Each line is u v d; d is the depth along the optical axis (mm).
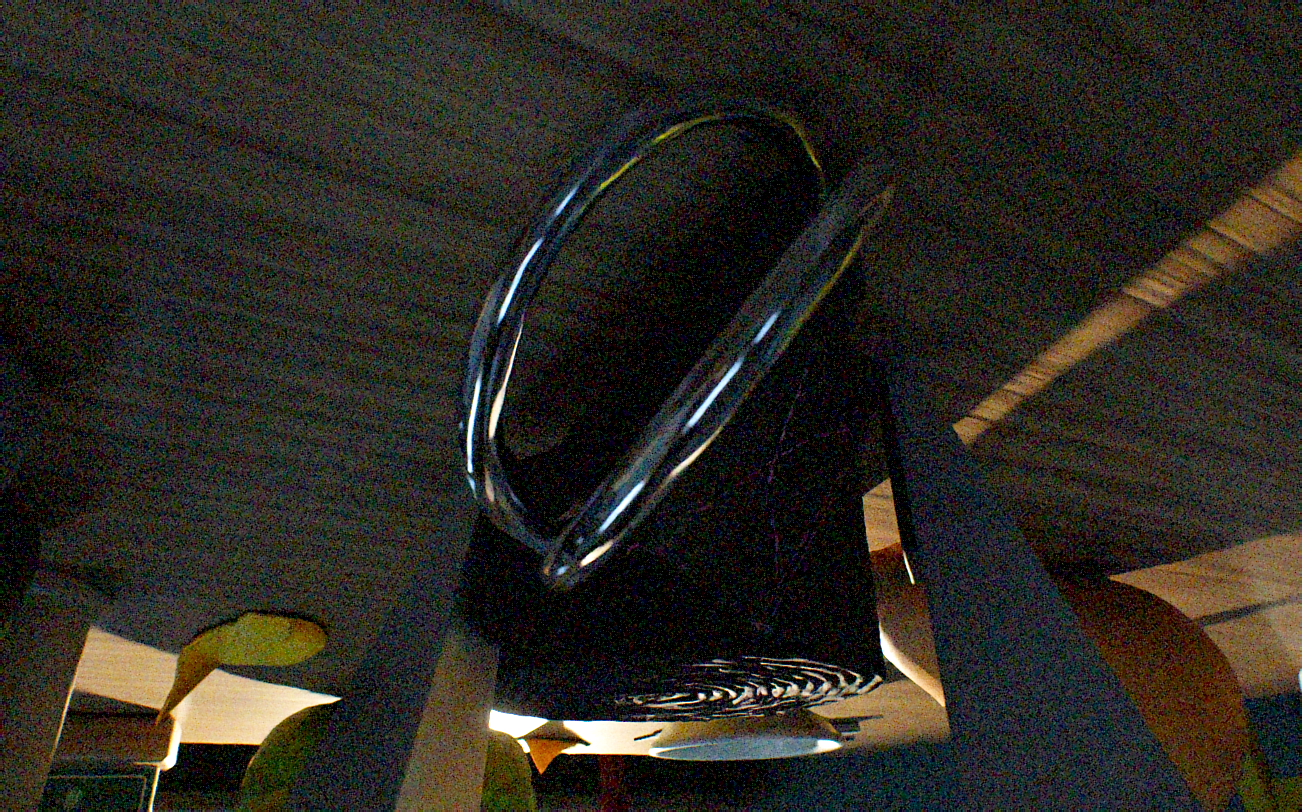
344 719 116
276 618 255
